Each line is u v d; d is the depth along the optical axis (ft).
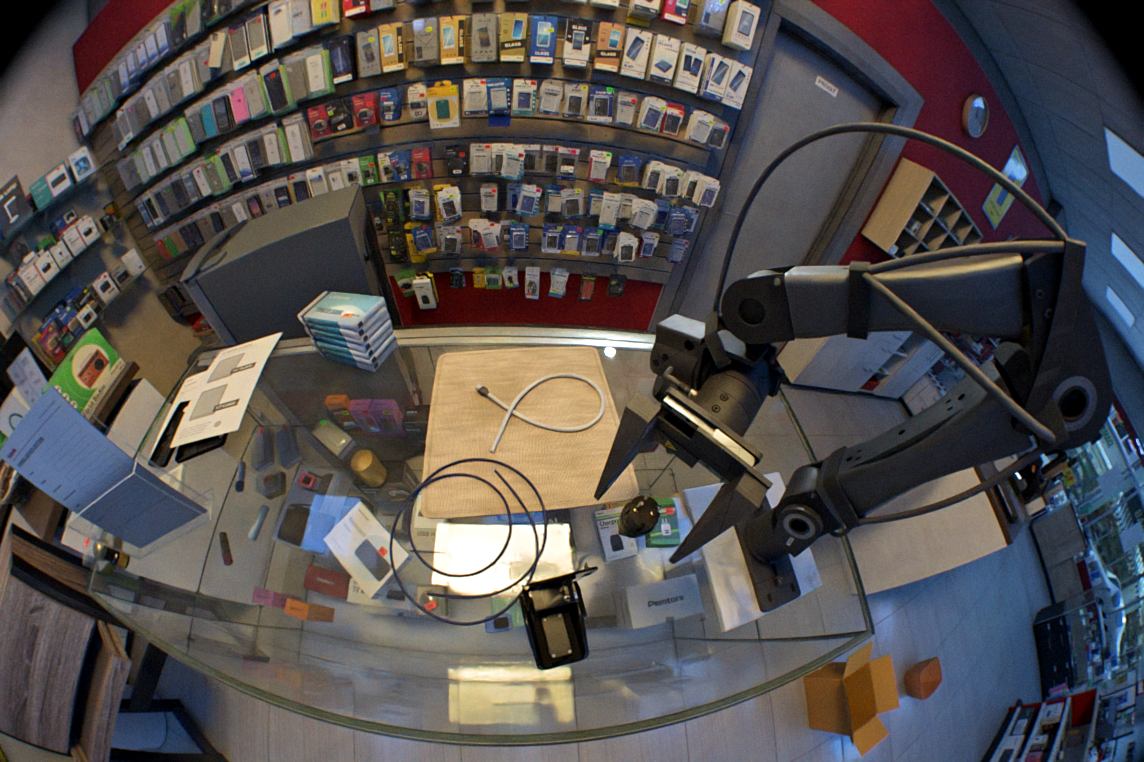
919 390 6.783
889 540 3.321
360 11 1.170
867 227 3.722
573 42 1.949
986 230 2.621
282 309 1.991
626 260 4.280
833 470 0.744
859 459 0.674
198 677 1.897
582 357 1.773
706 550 1.164
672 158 3.420
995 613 3.045
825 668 3.066
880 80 1.521
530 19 1.796
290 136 2.154
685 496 1.310
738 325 0.758
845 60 1.538
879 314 0.441
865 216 3.594
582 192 3.527
